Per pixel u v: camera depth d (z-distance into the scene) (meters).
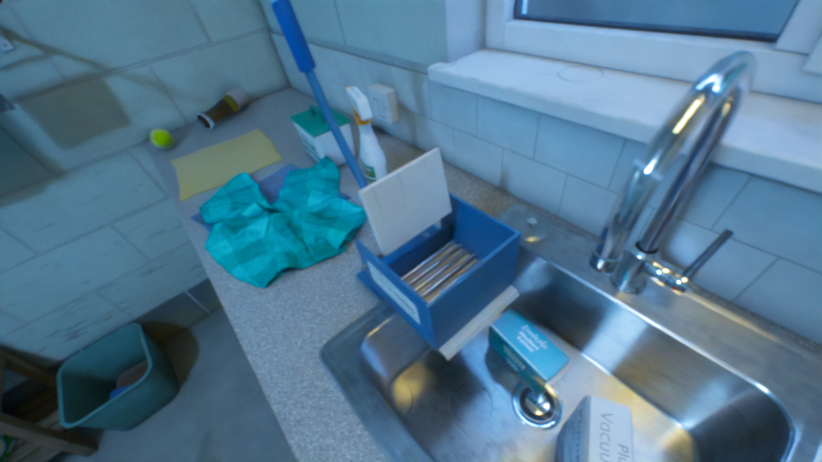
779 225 0.397
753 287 0.456
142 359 1.576
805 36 0.379
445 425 0.577
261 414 1.363
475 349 0.668
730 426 0.457
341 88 1.078
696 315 0.481
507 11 0.641
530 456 0.529
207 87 1.252
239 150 1.054
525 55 0.649
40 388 1.407
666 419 0.542
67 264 1.250
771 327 0.458
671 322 0.478
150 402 1.367
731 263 0.460
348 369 0.489
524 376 0.591
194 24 1.140
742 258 0.447
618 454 0.363
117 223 1.285
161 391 1.380
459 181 0.787
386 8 0.721
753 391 0.417
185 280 1.575
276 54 1.346
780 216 0.392
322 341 0.530
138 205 1.299
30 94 0.987
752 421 0.426
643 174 0.243
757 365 0.425
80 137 1.100
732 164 0.377
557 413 0.567
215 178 0.945
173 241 1.451
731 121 0.323
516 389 0.603
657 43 0.485
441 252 0.603
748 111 0.408
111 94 1.096
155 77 1.144
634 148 0.475
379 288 0.542
